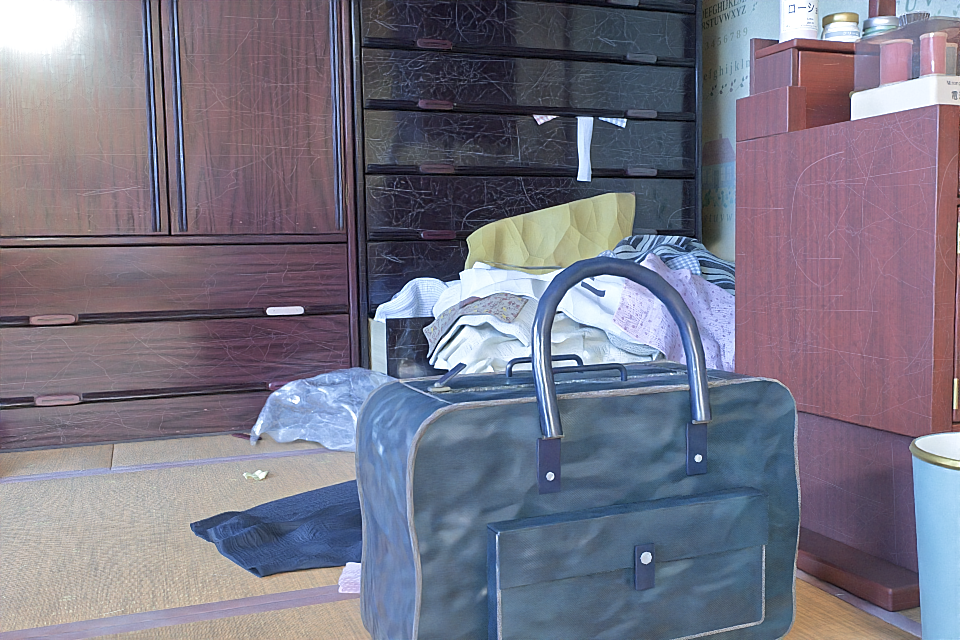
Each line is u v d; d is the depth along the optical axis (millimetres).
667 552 908
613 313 2093
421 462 840
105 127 2134
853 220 1194
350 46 2340
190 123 2199
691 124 2685
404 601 880
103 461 1996
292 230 2302
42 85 2082
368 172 2360
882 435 1191
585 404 901
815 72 1359
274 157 2274
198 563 1322
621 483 918
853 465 1243
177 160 2187
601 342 2119
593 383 945
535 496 882
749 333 1410
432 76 2400
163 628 1093
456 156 2439
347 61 2316
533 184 2523
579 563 870
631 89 2608
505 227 2435
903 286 1121
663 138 2656
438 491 848
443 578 856
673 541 909
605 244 2506
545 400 870
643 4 2592
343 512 1471
